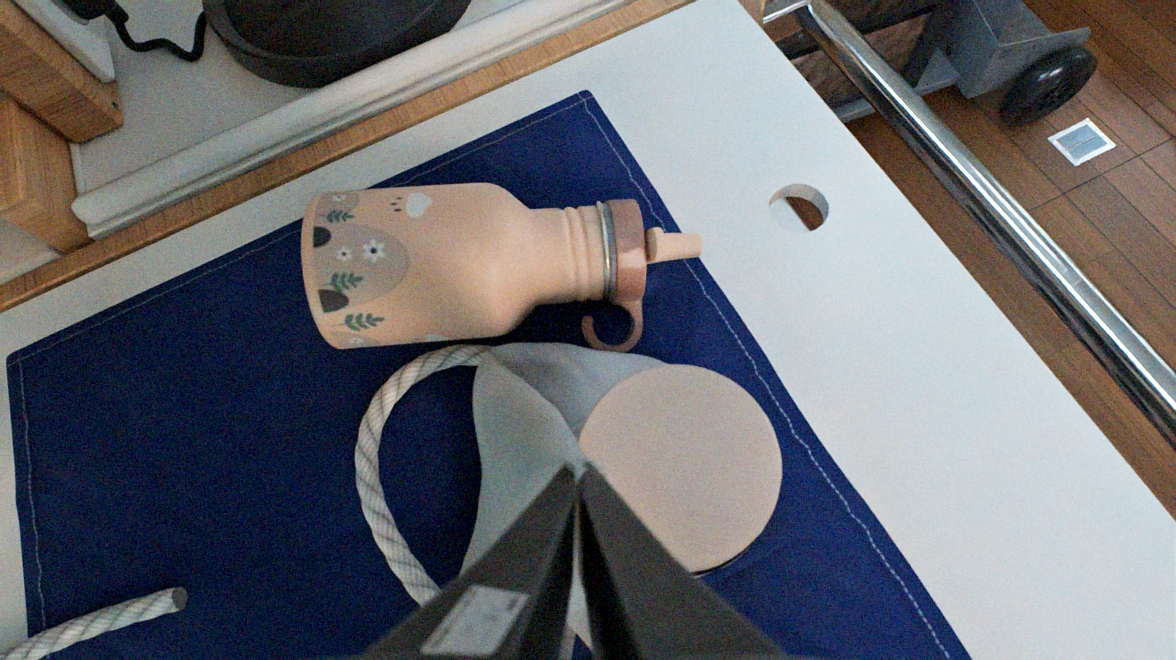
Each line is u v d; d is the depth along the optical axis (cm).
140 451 30.4
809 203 135.7
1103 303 33.6
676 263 31.4
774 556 25.9
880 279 30.2
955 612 24.6
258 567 27.8
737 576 25.8
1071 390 115.4
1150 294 120.8
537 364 28.4
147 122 38.9
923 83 128.6
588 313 31.0
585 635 23.0
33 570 28.7
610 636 8.5
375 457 28.5
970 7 119.9
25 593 28.4
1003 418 27.2
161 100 39.6
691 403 20.2
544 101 36.5
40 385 32.5
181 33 41.8
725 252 31.6
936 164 38.8
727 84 35.7
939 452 27.0
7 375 32.9
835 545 25.9
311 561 27.7
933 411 27.6
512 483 17.1
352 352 31.4
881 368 28.6
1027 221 35.8
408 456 29.0
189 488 29.5
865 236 31.2
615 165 34.2
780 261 31.1
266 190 36.5
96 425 31.3
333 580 27.2
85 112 37.0
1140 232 125.8
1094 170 132.1
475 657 6.6
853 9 103.2
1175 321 118.3
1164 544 24.8
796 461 27.3
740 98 35.2
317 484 29.0
